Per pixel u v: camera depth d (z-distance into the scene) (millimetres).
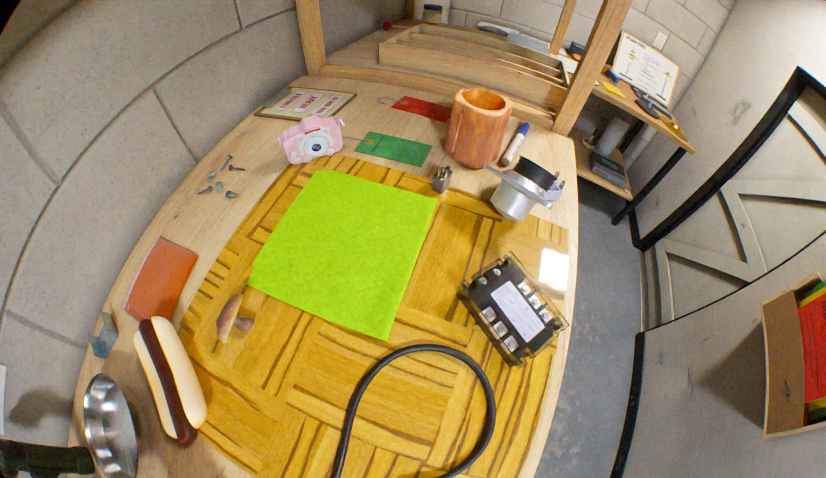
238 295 217
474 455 191
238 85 363
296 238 287
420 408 217
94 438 93
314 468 178
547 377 236
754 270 485
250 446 177
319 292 259
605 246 1366
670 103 1049
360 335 246
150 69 179
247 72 366
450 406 219
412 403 219
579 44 1042
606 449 819
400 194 325
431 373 234
